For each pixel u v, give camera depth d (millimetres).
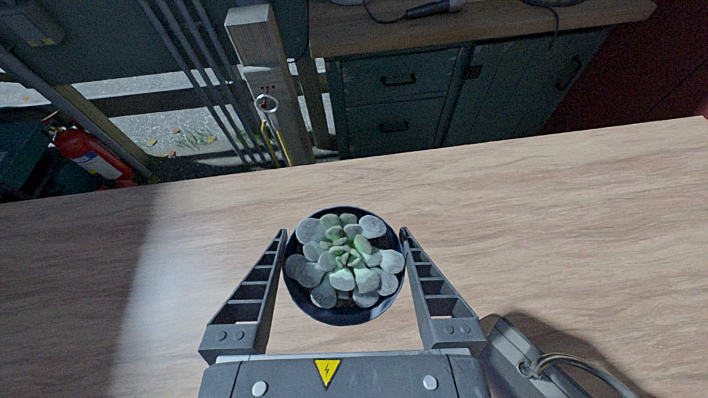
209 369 123
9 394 384
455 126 1098
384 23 777
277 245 196
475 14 771
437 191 513
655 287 403
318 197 523
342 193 524
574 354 366
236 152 1605
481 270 432
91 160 1381
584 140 553
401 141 1175
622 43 970
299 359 125
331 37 757
